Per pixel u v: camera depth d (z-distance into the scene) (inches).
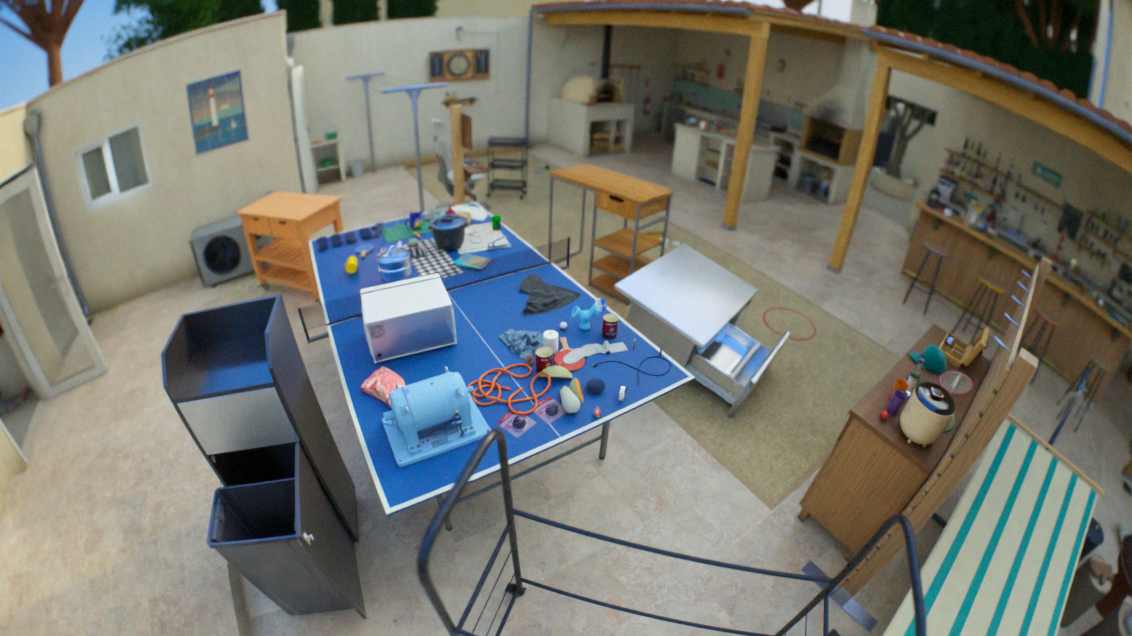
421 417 66.46
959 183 224.83
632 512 95.87
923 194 232.25
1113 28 92.50
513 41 304.75
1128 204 124.44
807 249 221.14
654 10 219.68
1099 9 138.16
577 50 336.60
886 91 153.33
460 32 275.91
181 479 79.27
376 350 84.18
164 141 132.25
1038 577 51.10
